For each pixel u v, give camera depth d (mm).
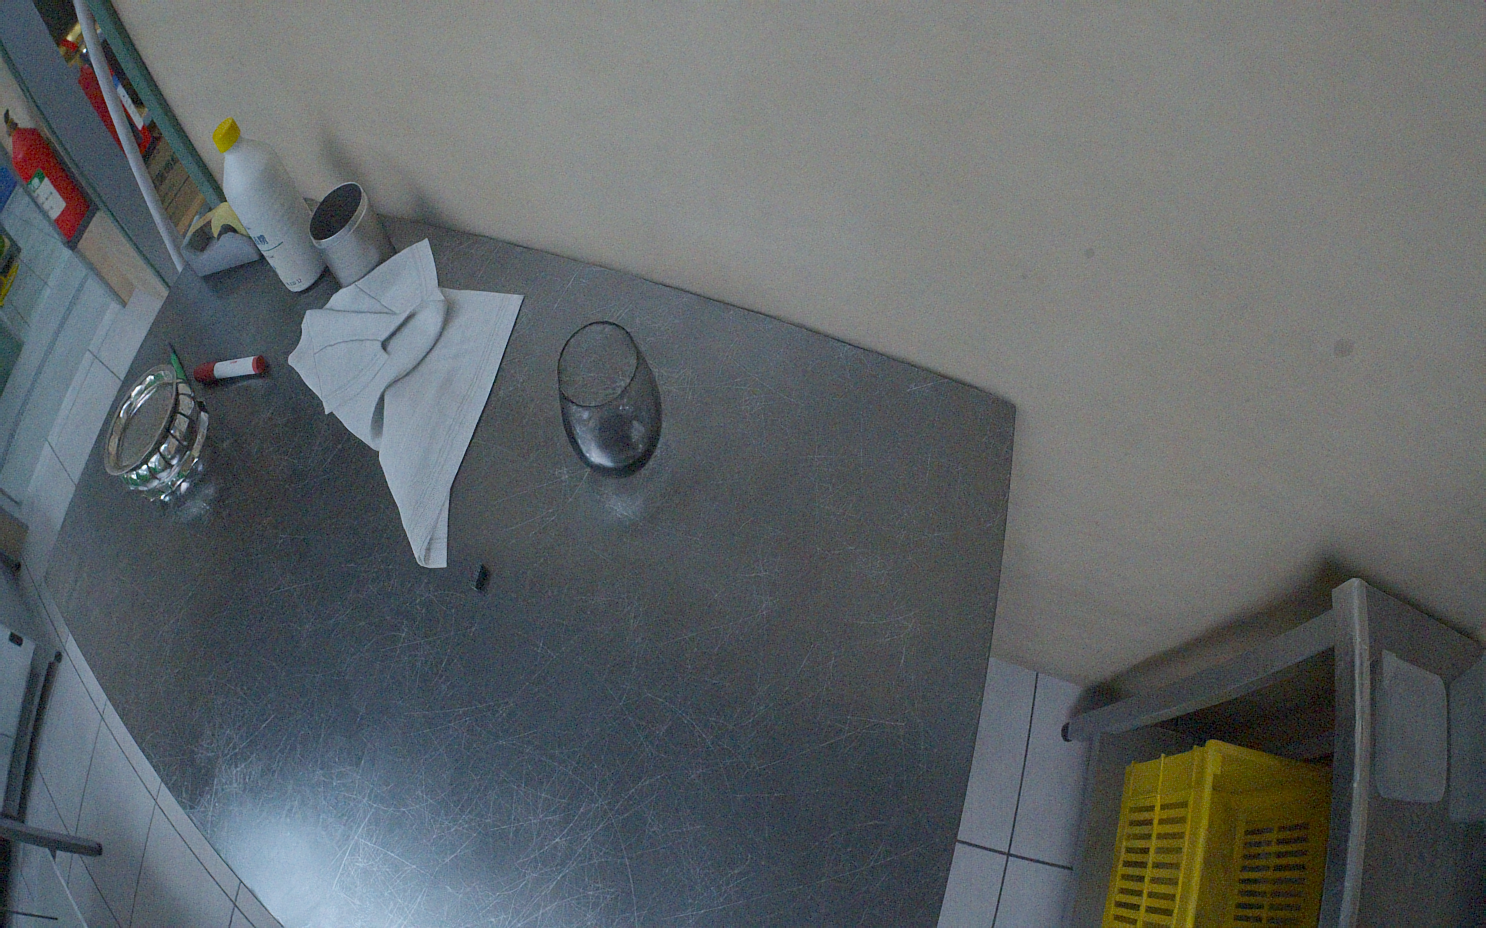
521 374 548
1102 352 453
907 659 437
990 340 502
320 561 479
